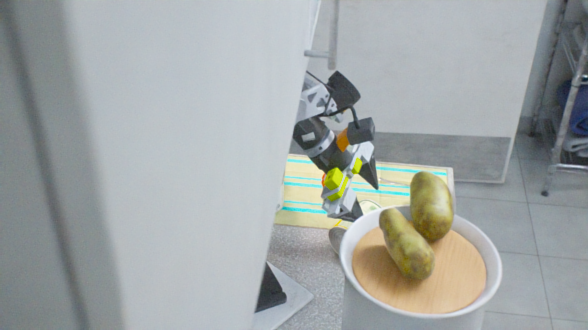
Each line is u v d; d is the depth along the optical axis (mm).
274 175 756
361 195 1581
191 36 358
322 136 1223
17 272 280
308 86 1221
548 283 2614
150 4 288
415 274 912
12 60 222
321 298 1350
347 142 1228
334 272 1402
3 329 303
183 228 374
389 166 1662
